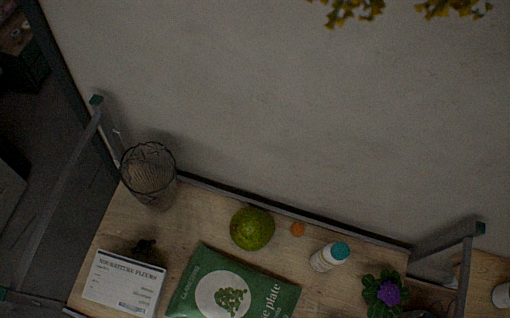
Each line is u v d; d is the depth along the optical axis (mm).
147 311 967
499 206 865
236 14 597
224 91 804
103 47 784
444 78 575
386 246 1214
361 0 216
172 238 1157
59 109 2776
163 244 1146
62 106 2790
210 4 593
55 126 2713
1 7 2374
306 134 858
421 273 1556
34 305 836
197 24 644
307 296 1132
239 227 1061
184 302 1041
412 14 491
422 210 1017
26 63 2497
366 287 1075
